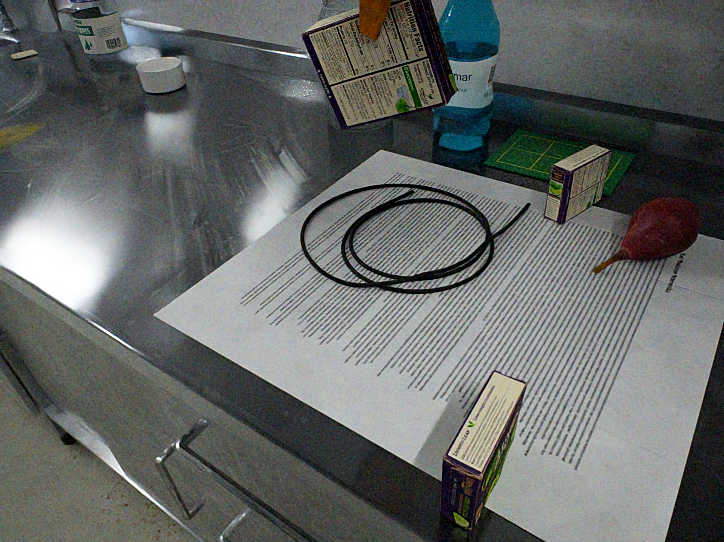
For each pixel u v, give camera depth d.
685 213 0.565
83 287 0.623
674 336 0.516
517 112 0.889
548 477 0.412
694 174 0.745
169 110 1.027
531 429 0.445
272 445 0.456
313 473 0.436
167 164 0.853
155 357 0.532
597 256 0.616
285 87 1.088
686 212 0.566
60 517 1.333
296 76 1.125
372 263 0.628
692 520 0.382
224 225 0.709
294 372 0.506
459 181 0.762
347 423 0.459
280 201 0.748
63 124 1.001
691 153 0.771
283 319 0.563
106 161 0.873
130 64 1.258
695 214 0.571
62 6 1.546
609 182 0.735
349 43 0.357
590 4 0.774
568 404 0.462
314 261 0.637
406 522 0.392
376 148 0.857
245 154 0.866
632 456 0.422
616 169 0.761
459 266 0.615
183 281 0.622
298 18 1.086
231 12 1.183
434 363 0.506
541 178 0.755
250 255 0.653
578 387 0.475
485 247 0.633
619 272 0.592
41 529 1.311
